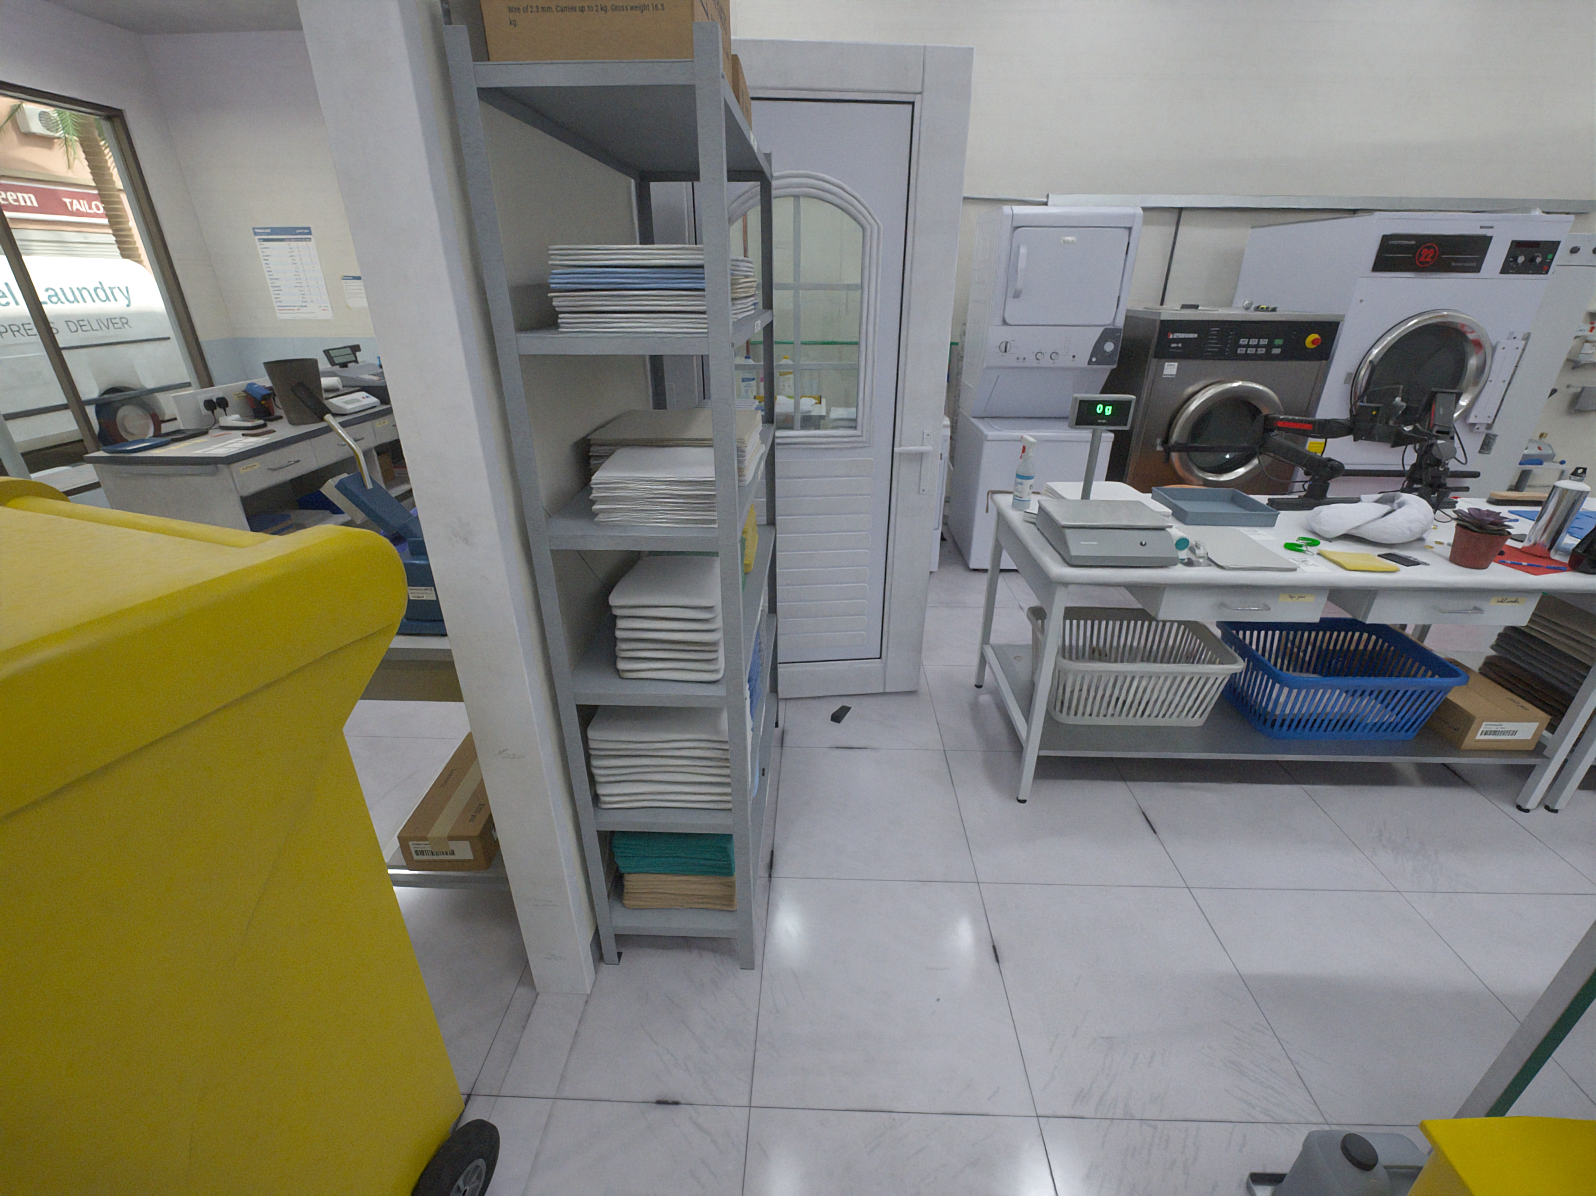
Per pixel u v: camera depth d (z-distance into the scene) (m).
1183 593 1.908
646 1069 1.470
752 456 1.624
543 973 1.598
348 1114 0.971
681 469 1.264
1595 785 2.296
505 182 1.143
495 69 0.929
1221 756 2.122
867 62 1.891
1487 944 1.743
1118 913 1.837
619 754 1.471
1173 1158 1.318
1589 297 3.913
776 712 2.610
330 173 4.421
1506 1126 0.865
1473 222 3.227
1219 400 3.430
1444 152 4.168
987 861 2.003
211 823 0.726
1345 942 1.752
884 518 2.489
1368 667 2.510
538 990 1.625
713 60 0.914
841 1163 1.313
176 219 4.403
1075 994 1.627
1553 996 1.056
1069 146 4.229
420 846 1.651
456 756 1.912
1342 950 1.731
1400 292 3.366
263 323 4.832
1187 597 1.913
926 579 2.592
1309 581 1.834
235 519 2.863
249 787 0.760
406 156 0.904
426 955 1.716
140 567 0.716
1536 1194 0.801
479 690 1.263
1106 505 2.048
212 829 0.728
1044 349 3.562
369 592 0.856
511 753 1.323
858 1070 1.470
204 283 4.620
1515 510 2.340
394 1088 1.048
